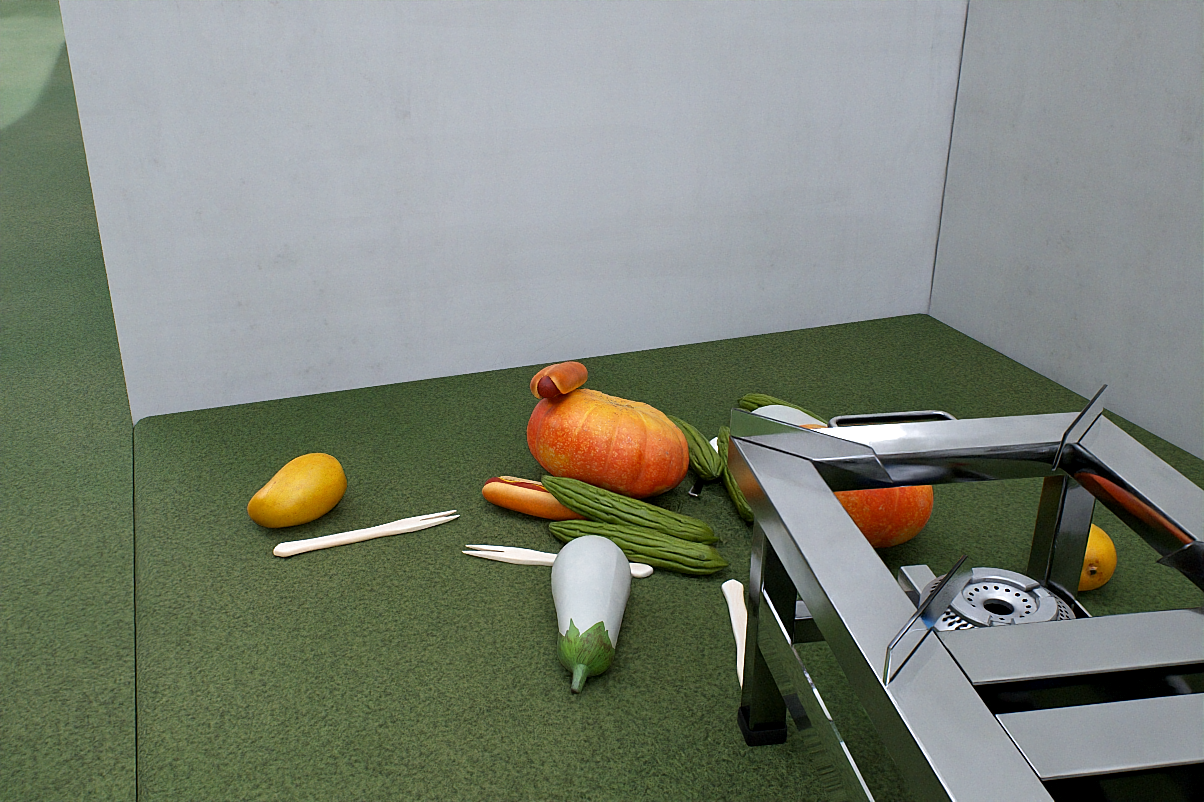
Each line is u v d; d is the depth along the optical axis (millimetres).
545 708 959
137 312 1457
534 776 885
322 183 1478
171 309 1470
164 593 1112
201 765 894
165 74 1363
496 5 1471
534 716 950
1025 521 1254
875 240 1823
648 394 1565
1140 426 1511
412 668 1008
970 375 1636
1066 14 1534
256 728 934
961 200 1791
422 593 1116
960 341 1761
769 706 906
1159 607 1103
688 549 1138
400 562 1167
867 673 601
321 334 1555
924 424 871
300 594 1112
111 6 1316
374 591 1118
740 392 1573
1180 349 1433
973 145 1747
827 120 1709
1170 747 543
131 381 1487
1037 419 881
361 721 943
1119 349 1527
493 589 1123
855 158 1752
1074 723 558
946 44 1732
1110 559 1095
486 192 1562
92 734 948
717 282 1748
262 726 936
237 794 865
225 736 925
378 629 1061
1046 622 636
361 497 1292
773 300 1797
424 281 1579
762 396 1475
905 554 1189
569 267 1649
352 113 1458
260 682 988
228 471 1347
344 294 1545
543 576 1145
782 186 1724
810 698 755
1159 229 1438
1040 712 566
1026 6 1601
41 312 1894
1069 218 1580
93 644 1061
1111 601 1112
